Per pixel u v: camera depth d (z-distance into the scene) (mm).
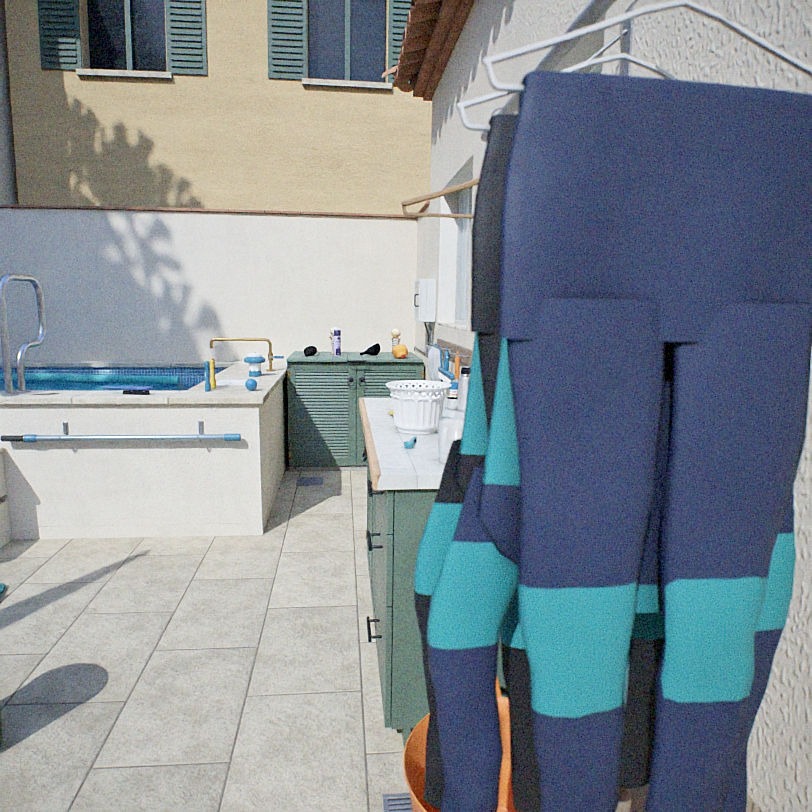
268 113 6684
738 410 595
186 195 6746
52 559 3002
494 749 697
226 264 5041
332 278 5161
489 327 693
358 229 5110
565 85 544
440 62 3640
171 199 6735
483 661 683
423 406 2046
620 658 625
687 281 578
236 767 1673
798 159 580
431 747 847
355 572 2946
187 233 4961
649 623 773
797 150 578
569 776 642
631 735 806
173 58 6438
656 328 586
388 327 5293
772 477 611
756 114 567
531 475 586
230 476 3310
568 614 607
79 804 1525
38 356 5004
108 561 2998
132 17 6519
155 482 3269
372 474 1610
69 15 6242
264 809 1532
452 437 1945
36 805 1515
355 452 4696
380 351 5324
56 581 2766
